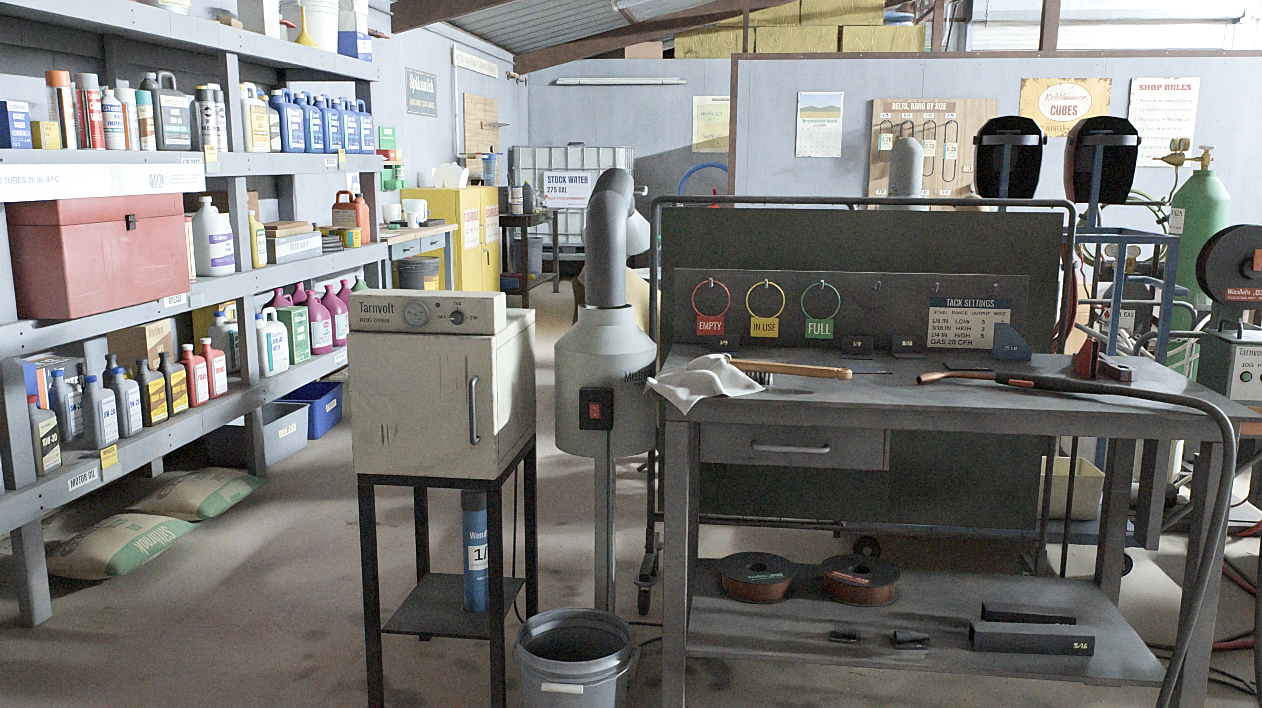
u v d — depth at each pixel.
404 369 2.186
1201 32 14.328
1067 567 3.282
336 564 3.268
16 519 2.684
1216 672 2.611
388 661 2.640
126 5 3.084
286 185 5.314
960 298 2.487
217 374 3.772
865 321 2.528
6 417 2.691
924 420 1.993
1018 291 2.466
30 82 3.496
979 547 3.448
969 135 6.898
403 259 6.973
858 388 2.097
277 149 4.170
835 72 6.949
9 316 2.686
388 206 6.589
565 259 10.341
